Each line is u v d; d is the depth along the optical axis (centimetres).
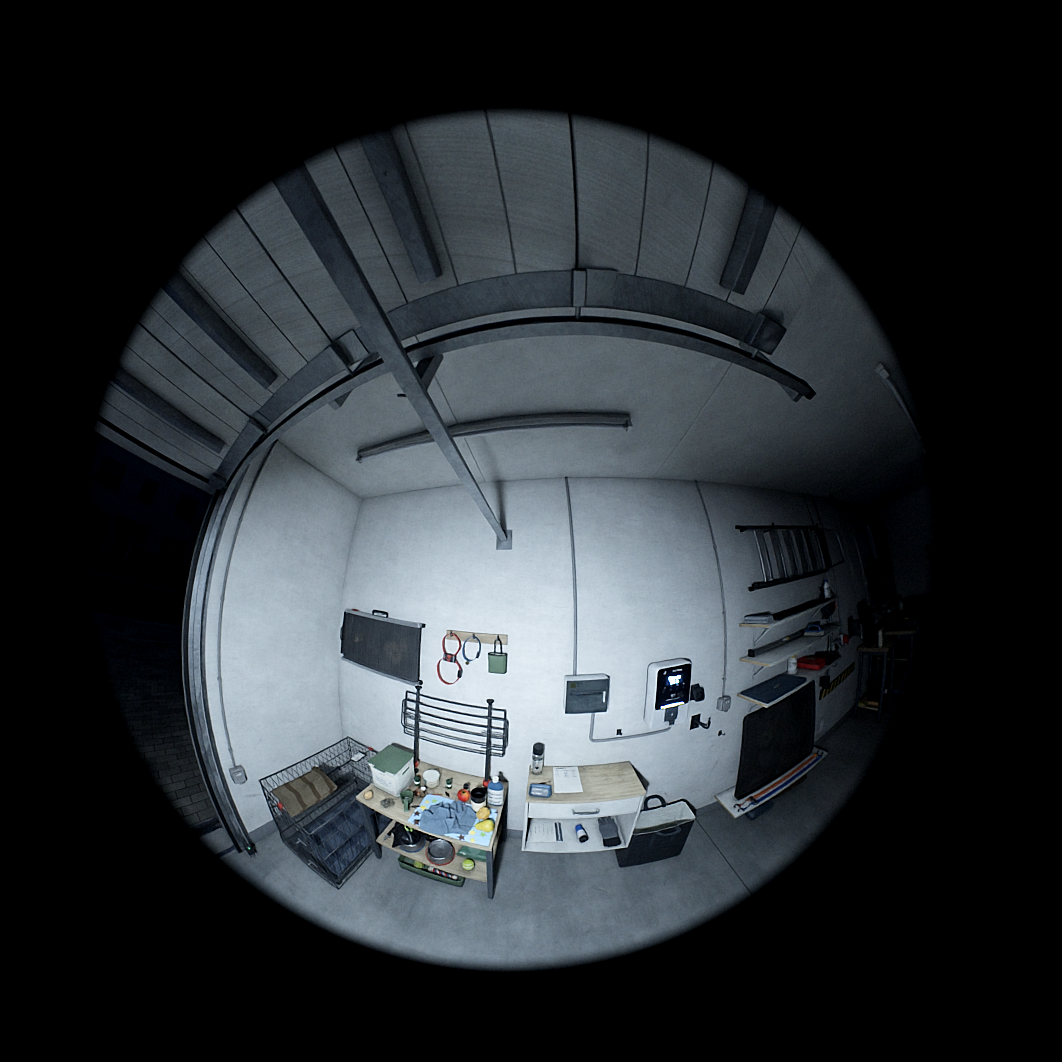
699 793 46.6
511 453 112.2
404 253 13.7
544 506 130.1
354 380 35.0
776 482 90.8
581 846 38.5
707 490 113.6
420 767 81.5
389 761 66.3
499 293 23.5
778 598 77.7
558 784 63.7
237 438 36.6
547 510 128.9
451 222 10.0
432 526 139.1
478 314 27.6
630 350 49.0
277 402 35.1
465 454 113.0
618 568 110.9
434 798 58.5
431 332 47.0
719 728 63.4
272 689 61.0
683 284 14.2
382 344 21.3
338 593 131.8
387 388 66.2
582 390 69.6
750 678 68.2
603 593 108.2
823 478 60.2
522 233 12.5
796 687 38.8
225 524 50.6
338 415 73.8
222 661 37.8
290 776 41.8
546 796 55.3
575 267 17.5
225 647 41.9
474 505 138.5
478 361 59.6
